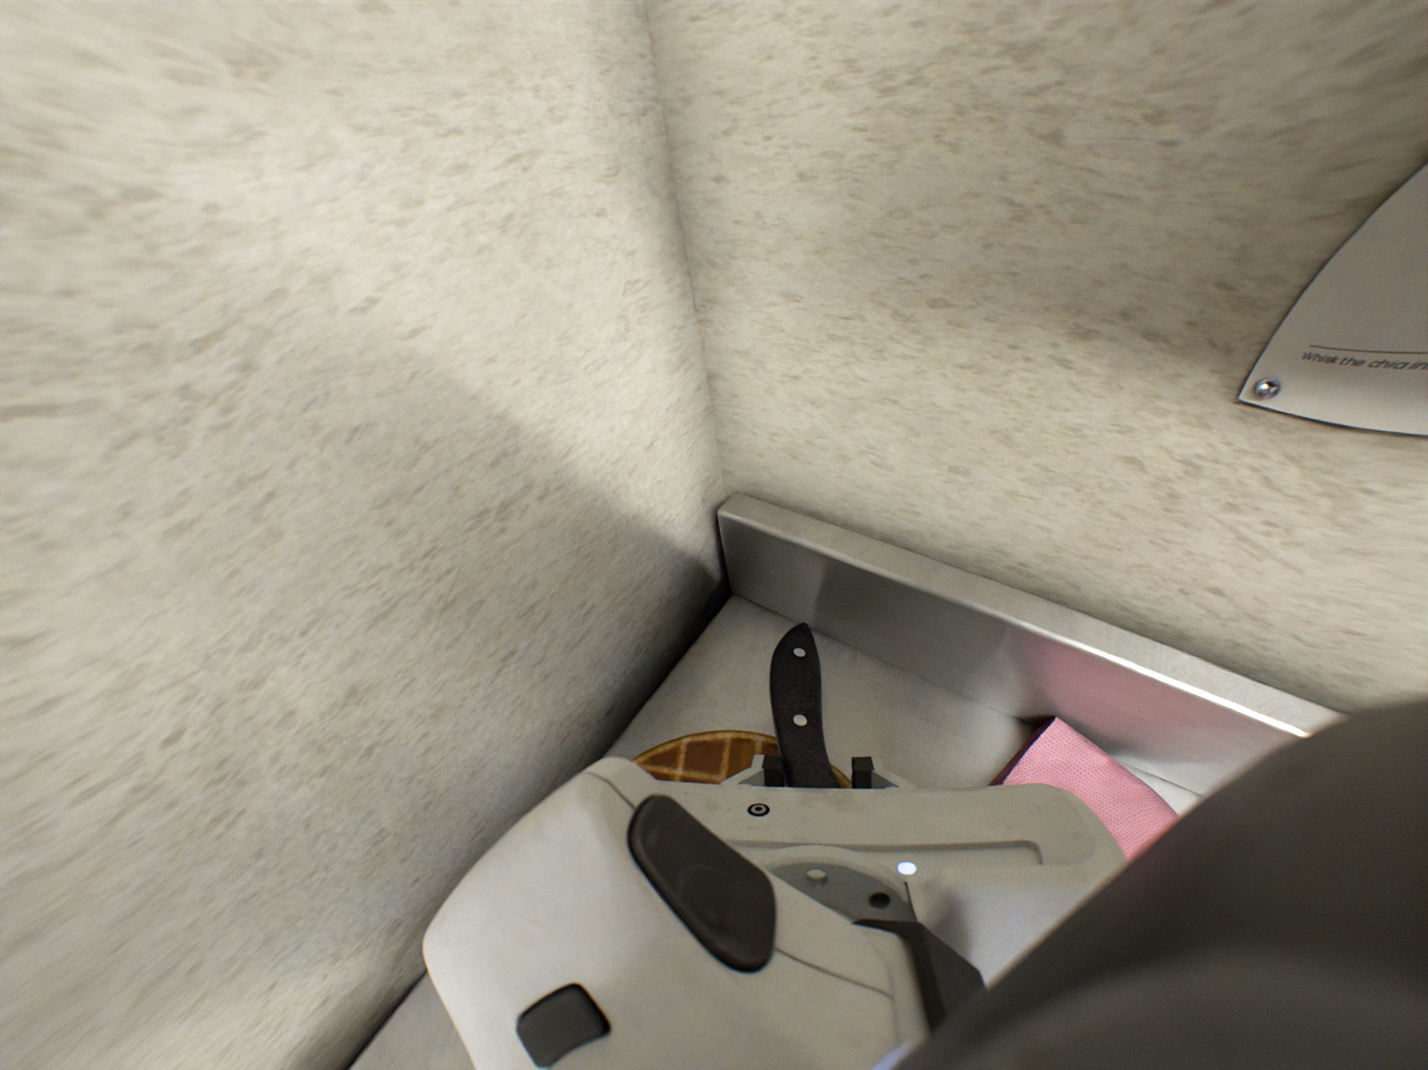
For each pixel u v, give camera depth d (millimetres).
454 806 220
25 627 81
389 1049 183
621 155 179
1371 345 102
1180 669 191
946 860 132
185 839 116
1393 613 136
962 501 239
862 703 299
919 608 262
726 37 149
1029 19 102
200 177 82
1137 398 157
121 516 89
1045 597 244
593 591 263
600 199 180
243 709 126
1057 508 208
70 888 99
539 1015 62
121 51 71
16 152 67
